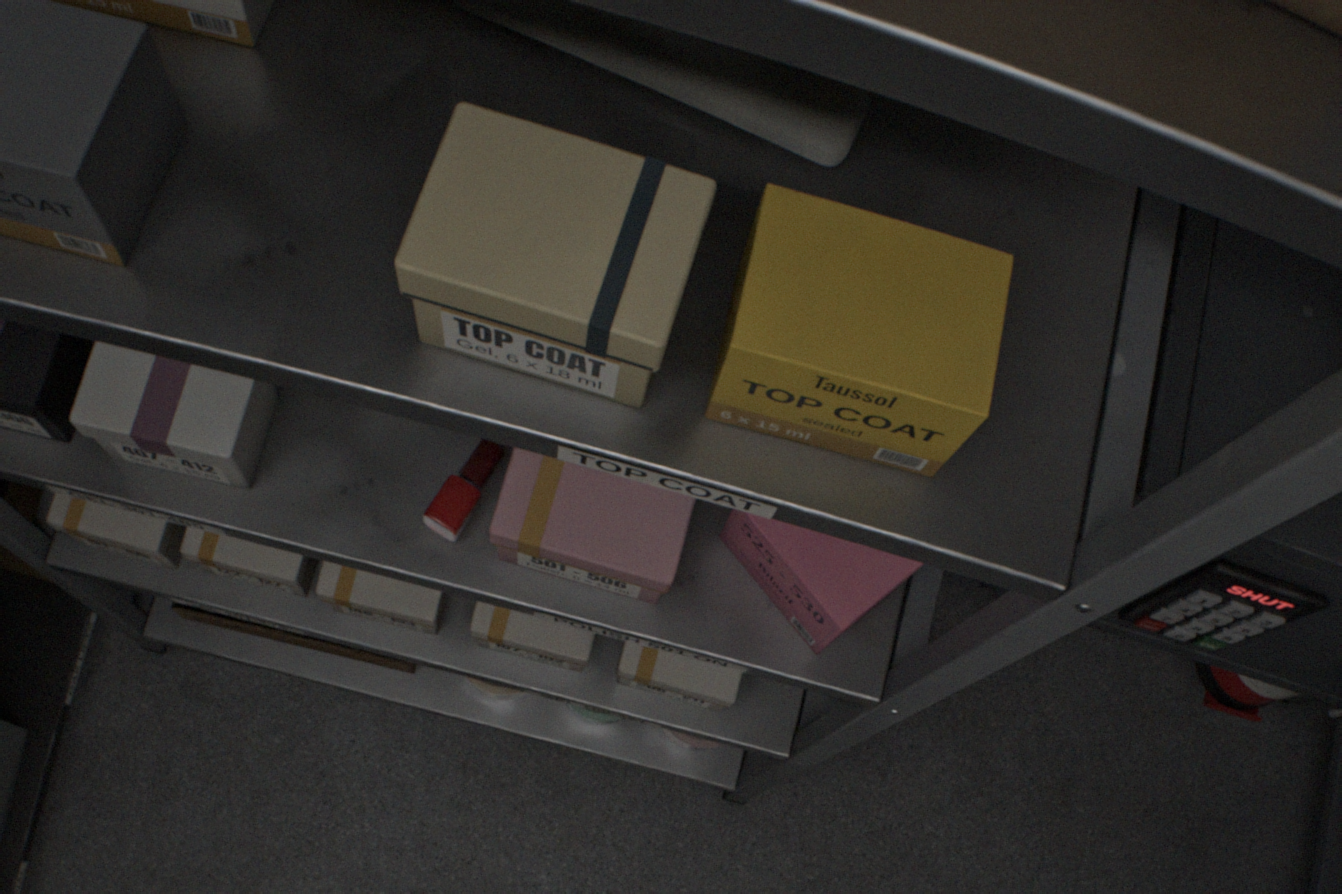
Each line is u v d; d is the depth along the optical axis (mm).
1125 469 700
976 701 2004
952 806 1982
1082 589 674
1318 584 928
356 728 1835
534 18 640
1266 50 323
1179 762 2056
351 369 629
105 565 1317
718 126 675
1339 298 899
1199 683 2076
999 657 839
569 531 939
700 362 661
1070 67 310
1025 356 694
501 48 658
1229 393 873
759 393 616
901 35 304
